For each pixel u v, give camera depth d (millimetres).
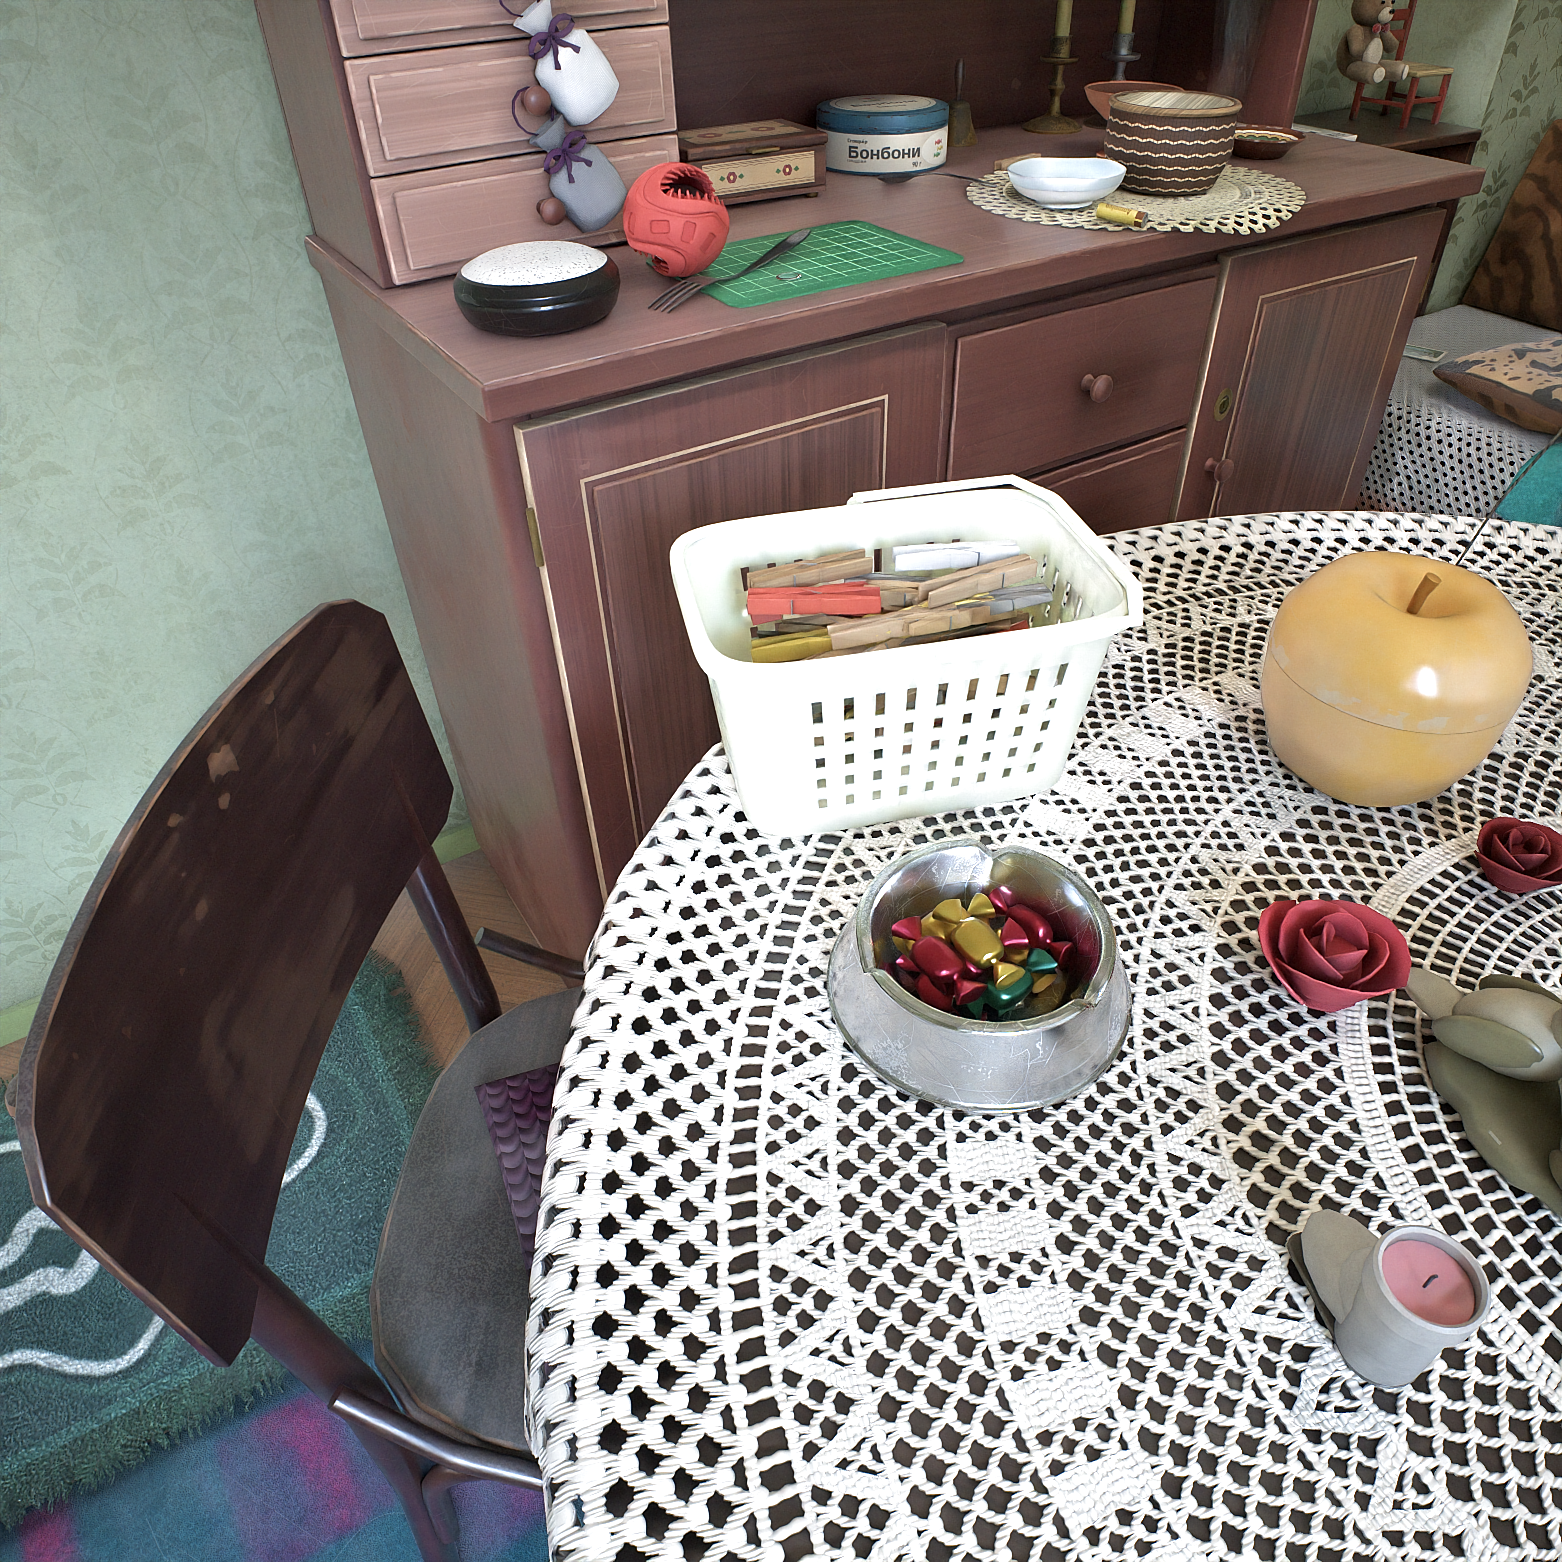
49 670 1233
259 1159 579
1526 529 888
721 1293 421
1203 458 1301
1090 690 599
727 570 649
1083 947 516
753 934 564
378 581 1400
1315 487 1468
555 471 852
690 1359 405
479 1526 1001
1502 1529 351
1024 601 605
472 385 780
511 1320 708
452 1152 804
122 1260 443
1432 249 1328
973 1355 402
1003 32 1407
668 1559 346
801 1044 511
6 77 934
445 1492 745
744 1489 371
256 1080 588
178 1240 489
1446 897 570
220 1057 556
